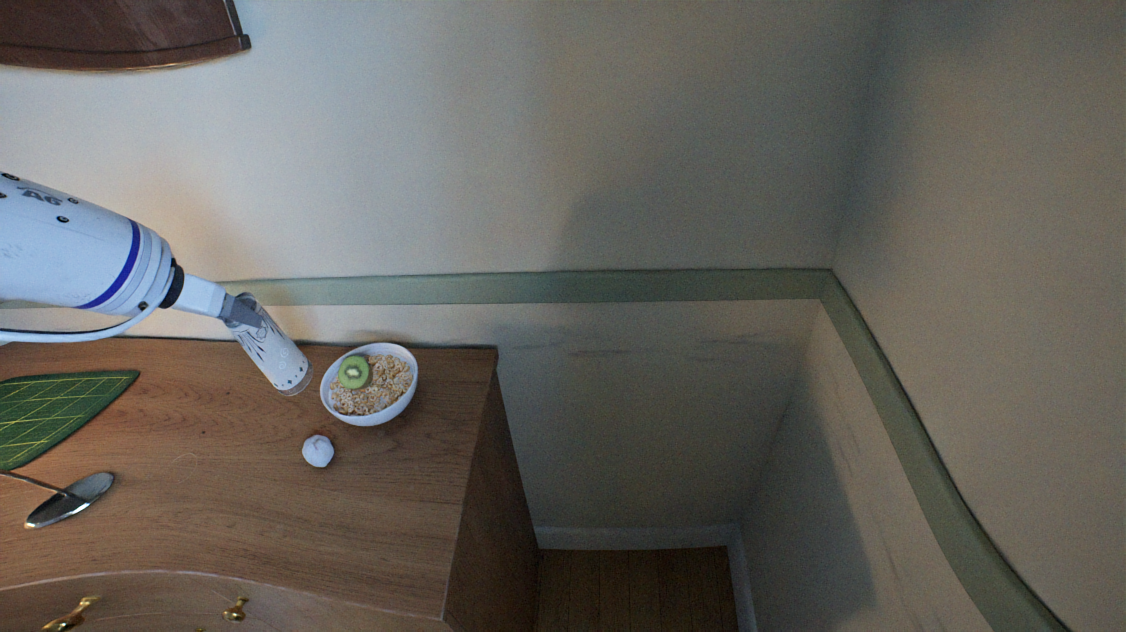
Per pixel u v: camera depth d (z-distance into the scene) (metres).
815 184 0.670
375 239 0.759
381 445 0.683
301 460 0.654
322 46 0.572
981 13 0.362
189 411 0.726
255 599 0.581
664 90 0.606
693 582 1.231
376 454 0.669
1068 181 0.298
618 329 0.848
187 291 0.437
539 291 0.785
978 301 0.392
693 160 0.662
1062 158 0.301
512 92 0.617
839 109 0.599
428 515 0.587
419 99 0.623
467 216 0.730
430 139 0.658
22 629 0.675
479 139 0.657
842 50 0.549
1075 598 0.308
